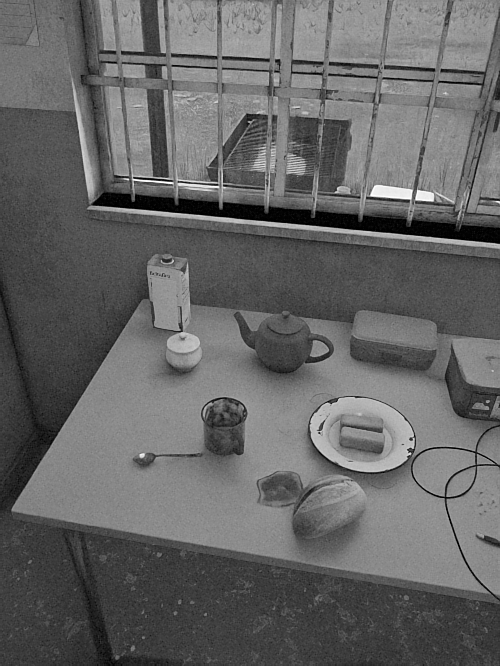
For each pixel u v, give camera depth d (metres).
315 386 1.352
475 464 1.163
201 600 1.695
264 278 1.612
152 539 1.017
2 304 1.836
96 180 1.605
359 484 1.116
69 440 1.196
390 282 1.549
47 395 2.045
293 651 1.579
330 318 1.648
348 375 1.388
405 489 1.108
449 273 1.503
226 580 1.749
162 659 1.555
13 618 1.637
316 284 1.593
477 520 1.052
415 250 1.484
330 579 1.758
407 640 1.609
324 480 1.030
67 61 1.370
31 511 1.050
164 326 1.520
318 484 1.019
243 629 1.627
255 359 1.432
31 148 1.515
